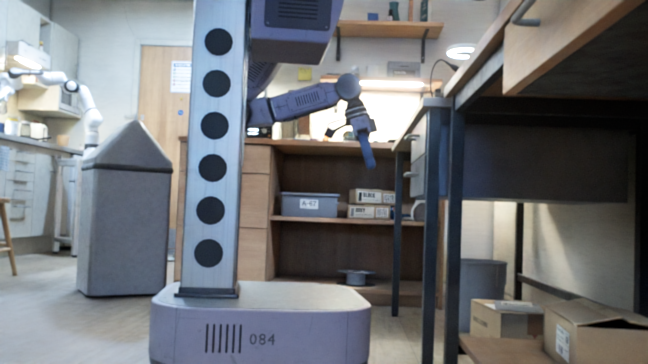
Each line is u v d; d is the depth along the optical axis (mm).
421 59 3457
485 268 2335
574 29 623
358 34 3429
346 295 1356
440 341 2165
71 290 3044
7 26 4882
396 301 2645
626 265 1742
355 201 3000
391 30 3330
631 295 1705
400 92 3460
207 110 1265
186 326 1112
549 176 1561
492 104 1461
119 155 2874
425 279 1528
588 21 586
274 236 3159
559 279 2295
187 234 1251
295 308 1150
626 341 1092
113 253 2852
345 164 3418
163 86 6079
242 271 2919
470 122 1546
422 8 3411
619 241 1794
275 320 1124
